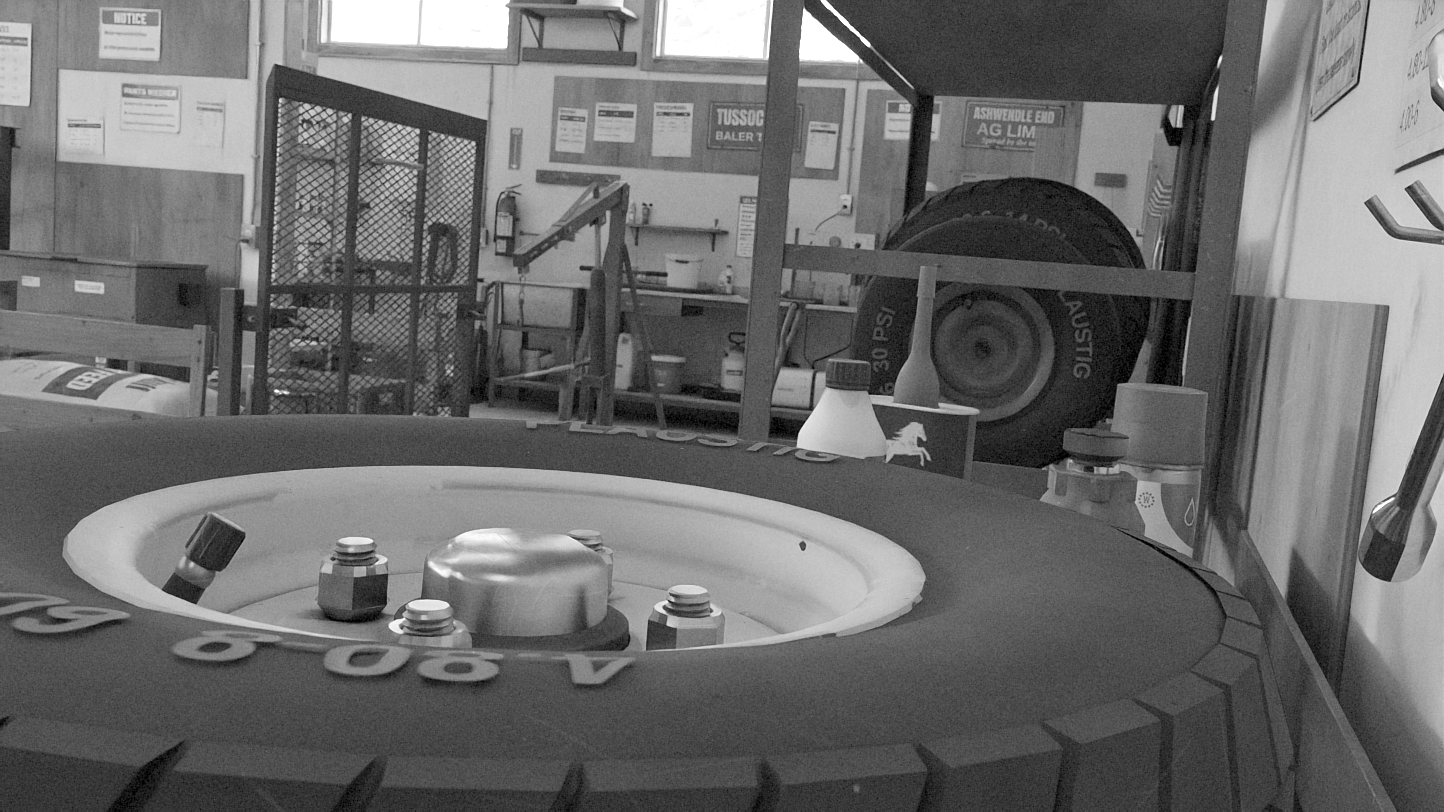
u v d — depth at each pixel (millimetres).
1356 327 972
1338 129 1231
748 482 489
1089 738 232
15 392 4104
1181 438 939
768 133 1614
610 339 7211
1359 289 1031
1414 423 800
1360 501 925
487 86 9717
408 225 9976
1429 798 682
